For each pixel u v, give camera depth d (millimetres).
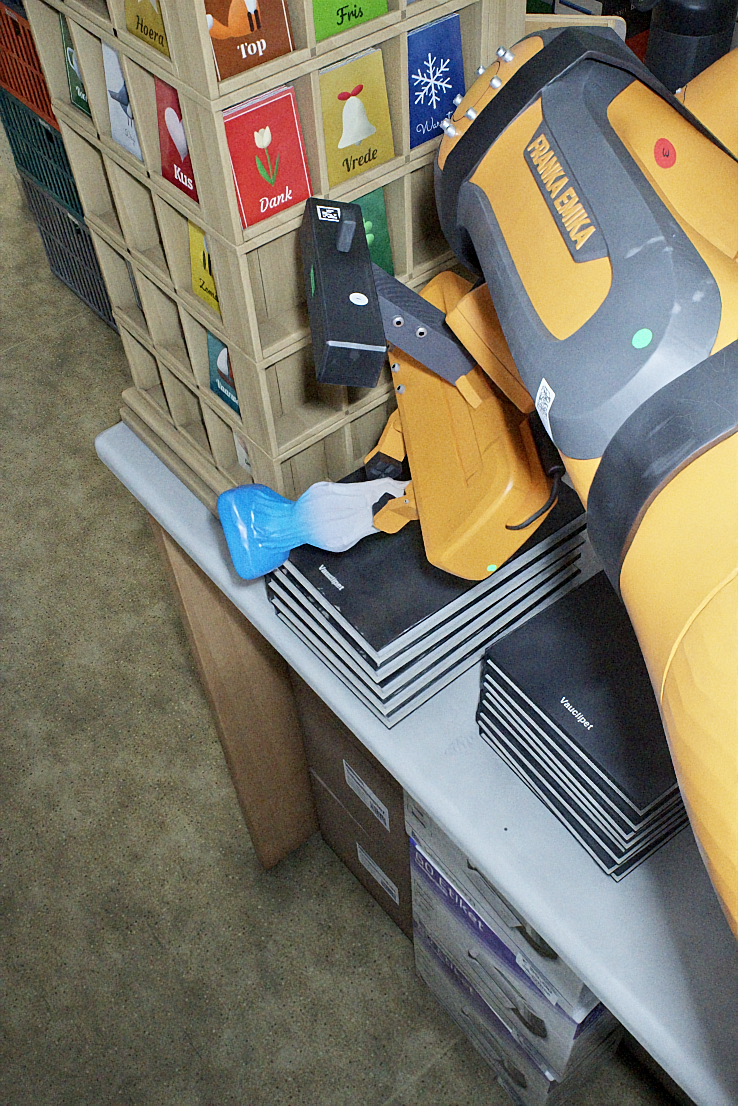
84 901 1805
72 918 1787
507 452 552
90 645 2145
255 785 1613
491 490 550
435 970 1569
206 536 949
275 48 613
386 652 754
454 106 732
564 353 294
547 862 742
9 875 1840
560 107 371
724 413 255
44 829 1893
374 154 708
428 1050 1629
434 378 631
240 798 1642
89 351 2738
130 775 1953
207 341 840
